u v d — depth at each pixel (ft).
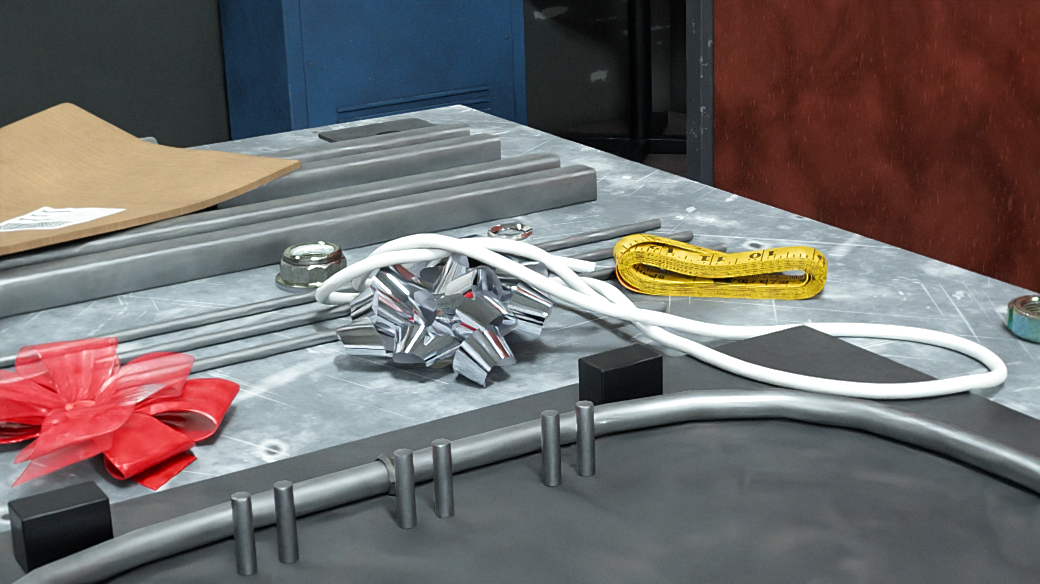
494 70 13.303
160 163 3.488
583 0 15.536
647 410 2.184
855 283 2.823
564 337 2.621
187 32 13.644
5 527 2.049
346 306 2.745
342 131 3.996
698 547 1.880
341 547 1.910
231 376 2.510
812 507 1.966
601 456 2.124
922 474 2.041
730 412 2.204
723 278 2.787
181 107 13.776
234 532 1.840
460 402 2.381
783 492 2.007
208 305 2.829
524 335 2.483
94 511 1.882
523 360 2.531
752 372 2.341
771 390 2.210
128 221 3.036
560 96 15.668
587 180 3.342
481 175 3.366
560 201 3.321
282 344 2.588
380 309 2.490
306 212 3.185
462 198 3.202
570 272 2.557
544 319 2.465
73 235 2.943
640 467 2.088
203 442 2.277
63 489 1.910
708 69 5.399
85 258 2.883
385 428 2.301
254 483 2.082
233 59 13.267
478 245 2.520
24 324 2.768
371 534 1.939
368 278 2.877
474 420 2.249
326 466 2.124
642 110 14.619
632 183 3.489
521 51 13.400
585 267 2.901
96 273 2.861
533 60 15.417
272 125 12.844
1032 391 2.348
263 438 2.283
